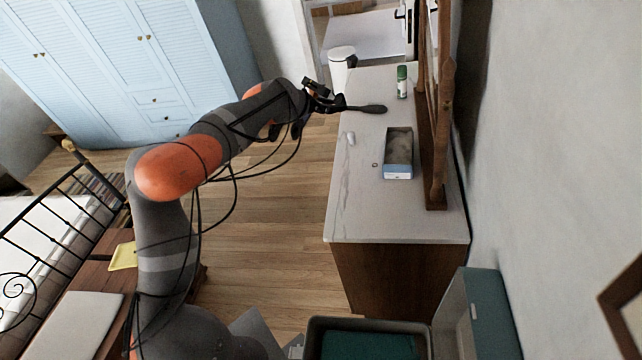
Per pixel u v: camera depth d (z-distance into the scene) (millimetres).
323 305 1826
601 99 370
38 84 2818
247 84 2813
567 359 467
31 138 3454
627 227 335
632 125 323
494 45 750
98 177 1920
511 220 678
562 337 479
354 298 1505
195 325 745
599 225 382
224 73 2475
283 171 2656
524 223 609
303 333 1742
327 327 1263
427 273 1232
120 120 3009
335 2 2813
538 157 539
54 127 3498
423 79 1497
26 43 2517
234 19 2621
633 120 322
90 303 1514
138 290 732
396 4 4570
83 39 2422
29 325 1574
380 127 1467
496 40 734
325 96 1038
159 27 2282
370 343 1137
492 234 818
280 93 889
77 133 3228
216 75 2502
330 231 1134
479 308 702
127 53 2470
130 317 698
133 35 2345
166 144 703
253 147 2960
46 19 2347
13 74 2768
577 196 426
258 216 2377
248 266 2100
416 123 1428
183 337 721
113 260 1661
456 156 1268
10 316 1517
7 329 1458
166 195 686
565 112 449
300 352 1157
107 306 1481
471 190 1033
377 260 1211
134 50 2436
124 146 3368
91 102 2895
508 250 703
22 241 1844
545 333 536
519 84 609
